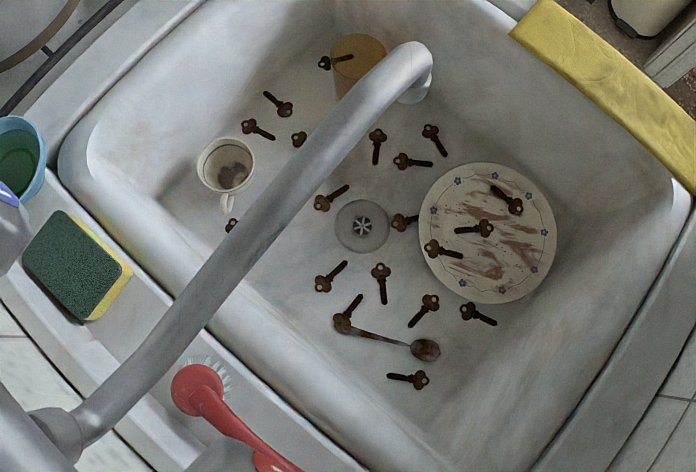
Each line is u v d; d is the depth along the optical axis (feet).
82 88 1.370
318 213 1.900
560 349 1.301
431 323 1.815
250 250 0.650
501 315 1.822
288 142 1.960
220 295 0.658
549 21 1.417
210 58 1.537
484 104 1.789
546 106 1.537
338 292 1.837
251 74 1.829
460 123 1.984
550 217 1.852
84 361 1.028
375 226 1.887
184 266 1.262
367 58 2.046
